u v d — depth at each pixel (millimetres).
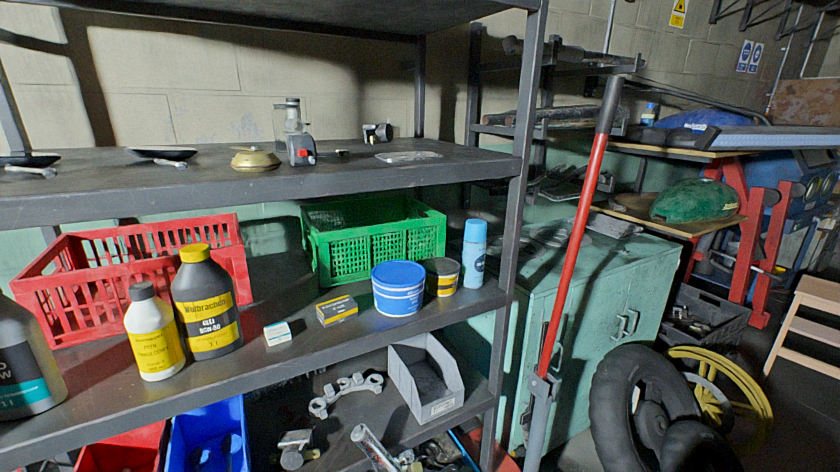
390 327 813
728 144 1445
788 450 1584
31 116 903
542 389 1074
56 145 942
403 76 1355
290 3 825
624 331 1510
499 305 973
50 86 904
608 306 1384
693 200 1743
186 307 651
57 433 543
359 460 896
